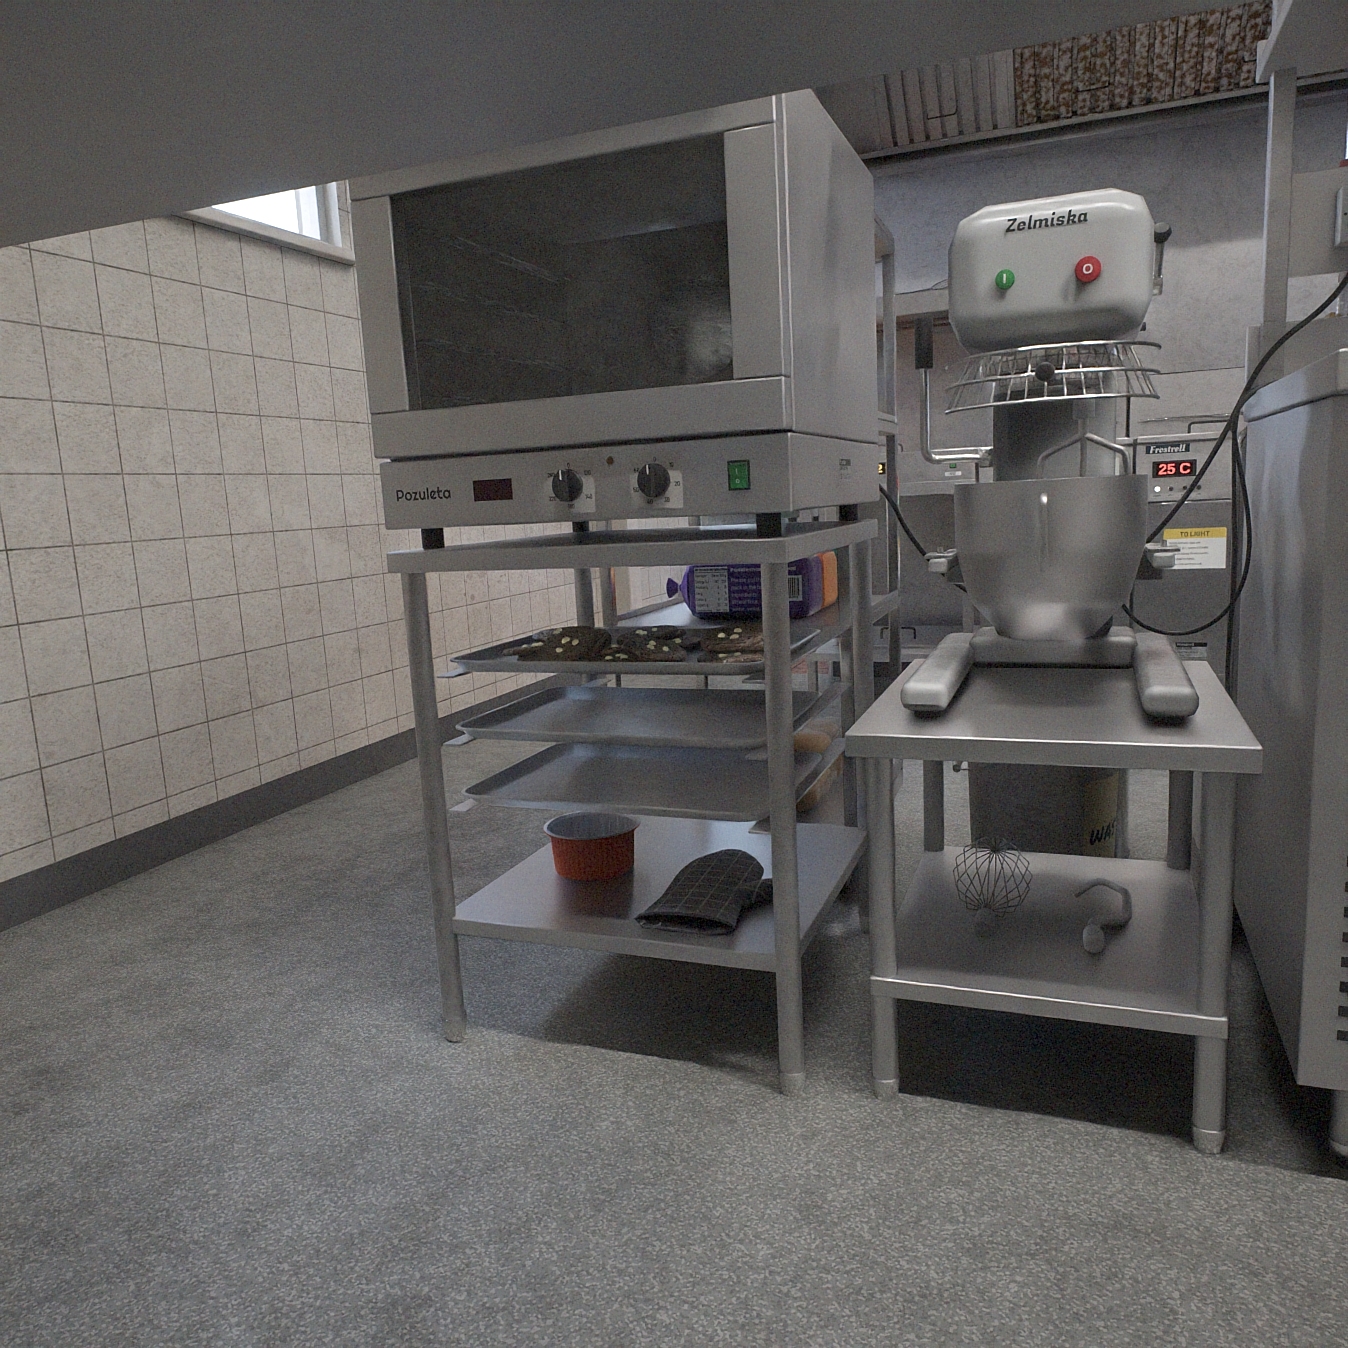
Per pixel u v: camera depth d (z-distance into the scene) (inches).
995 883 57.72
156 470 96.86
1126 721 49.71
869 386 66.29
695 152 54.87
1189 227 146.82
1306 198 58.35
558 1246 44.76
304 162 7.68
